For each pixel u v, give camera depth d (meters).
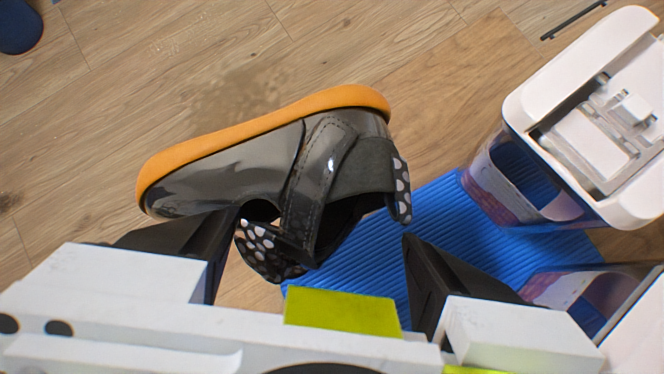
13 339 0.104
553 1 1.199
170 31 1.308
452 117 0.324
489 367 0.114
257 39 1.270
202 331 0.094
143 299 0.100
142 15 1.333
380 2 1.255
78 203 1.206
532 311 0.129
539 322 0.124
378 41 1.226
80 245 0.117
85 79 1.300
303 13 1.274
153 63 1.288
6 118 1.296
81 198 1.208
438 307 0.135
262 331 0.084
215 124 1.219
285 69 1.236
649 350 0.137
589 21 0.689
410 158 0.320
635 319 0.147
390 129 0.327
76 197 1.211
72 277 0.104
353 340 0.087
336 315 0.093
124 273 0.109
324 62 1.229
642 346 0.138
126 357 0.085
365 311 0.097
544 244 0.292
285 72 1.234
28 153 1.260
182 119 1.233
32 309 0.091
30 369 0.081
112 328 0.092
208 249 0.133
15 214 1.218
